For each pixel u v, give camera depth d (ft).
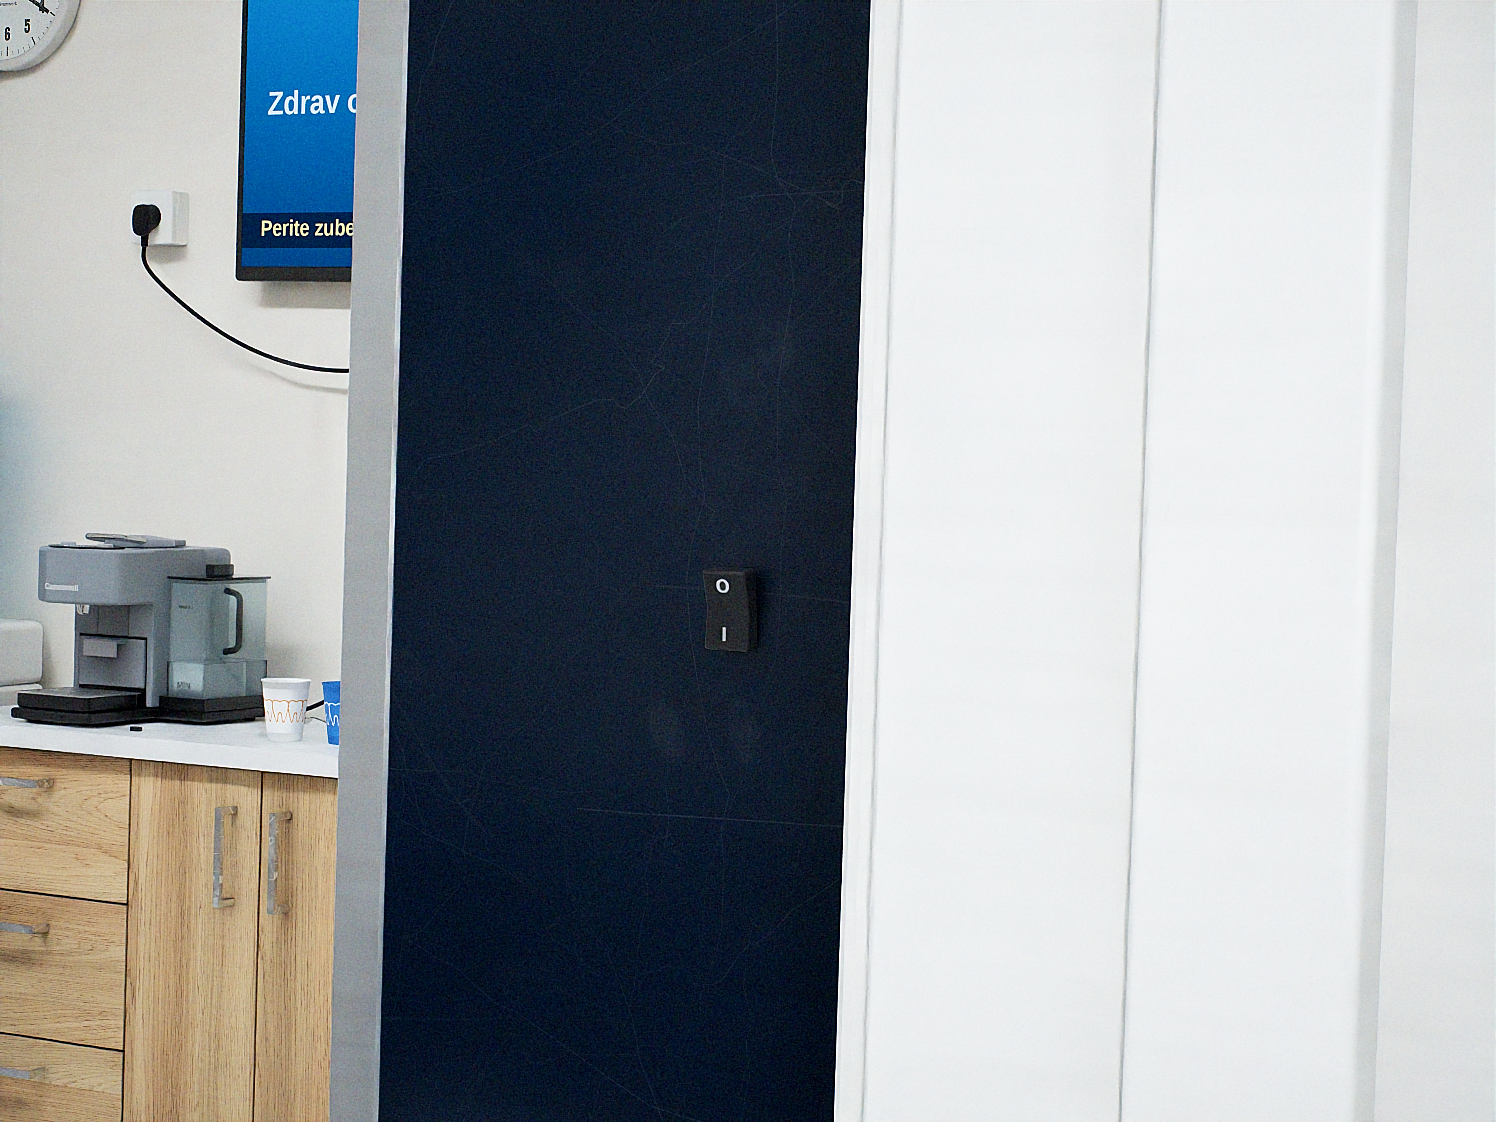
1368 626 1.333
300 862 14.261
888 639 1.481
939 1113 1.473
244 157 15.907
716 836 2.736
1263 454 1.350
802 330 2.687
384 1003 2.907
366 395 2.911
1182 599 1.369
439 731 2.872
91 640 15.362
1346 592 1.334
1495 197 1.340
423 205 2.871
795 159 2.688
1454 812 1.353
